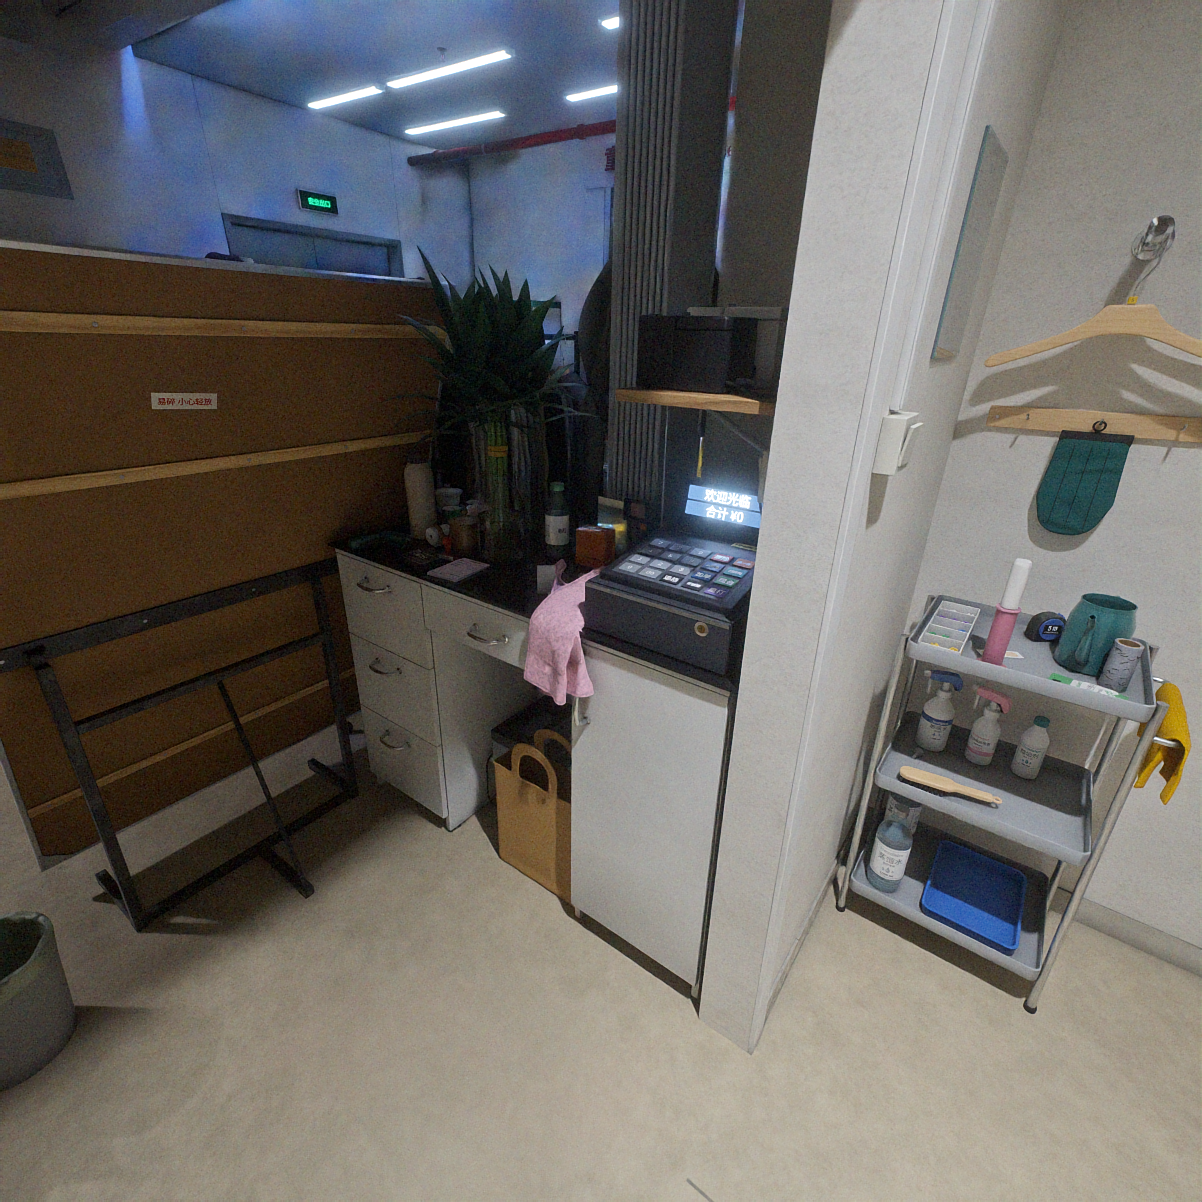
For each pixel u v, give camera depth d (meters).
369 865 1.858
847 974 1.585
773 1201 1.184
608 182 5.737
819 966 1.602
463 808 1.991
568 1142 1.254
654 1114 1.300
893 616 1.552
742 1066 1.386
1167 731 1.234
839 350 0.845
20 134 3.064
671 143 1.408
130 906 1.621
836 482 0.901
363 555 1.708
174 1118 1.287
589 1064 1.380
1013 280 1.406
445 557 1.681
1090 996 1.563
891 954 1.640
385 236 6.088
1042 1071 1.404
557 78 4.409
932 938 1.687
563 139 5.088
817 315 0.847
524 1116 1.292
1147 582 1.435
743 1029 1.393
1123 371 1.348
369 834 1.968
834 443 0.885
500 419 1.543
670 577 1.242
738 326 1.035
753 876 1.234
